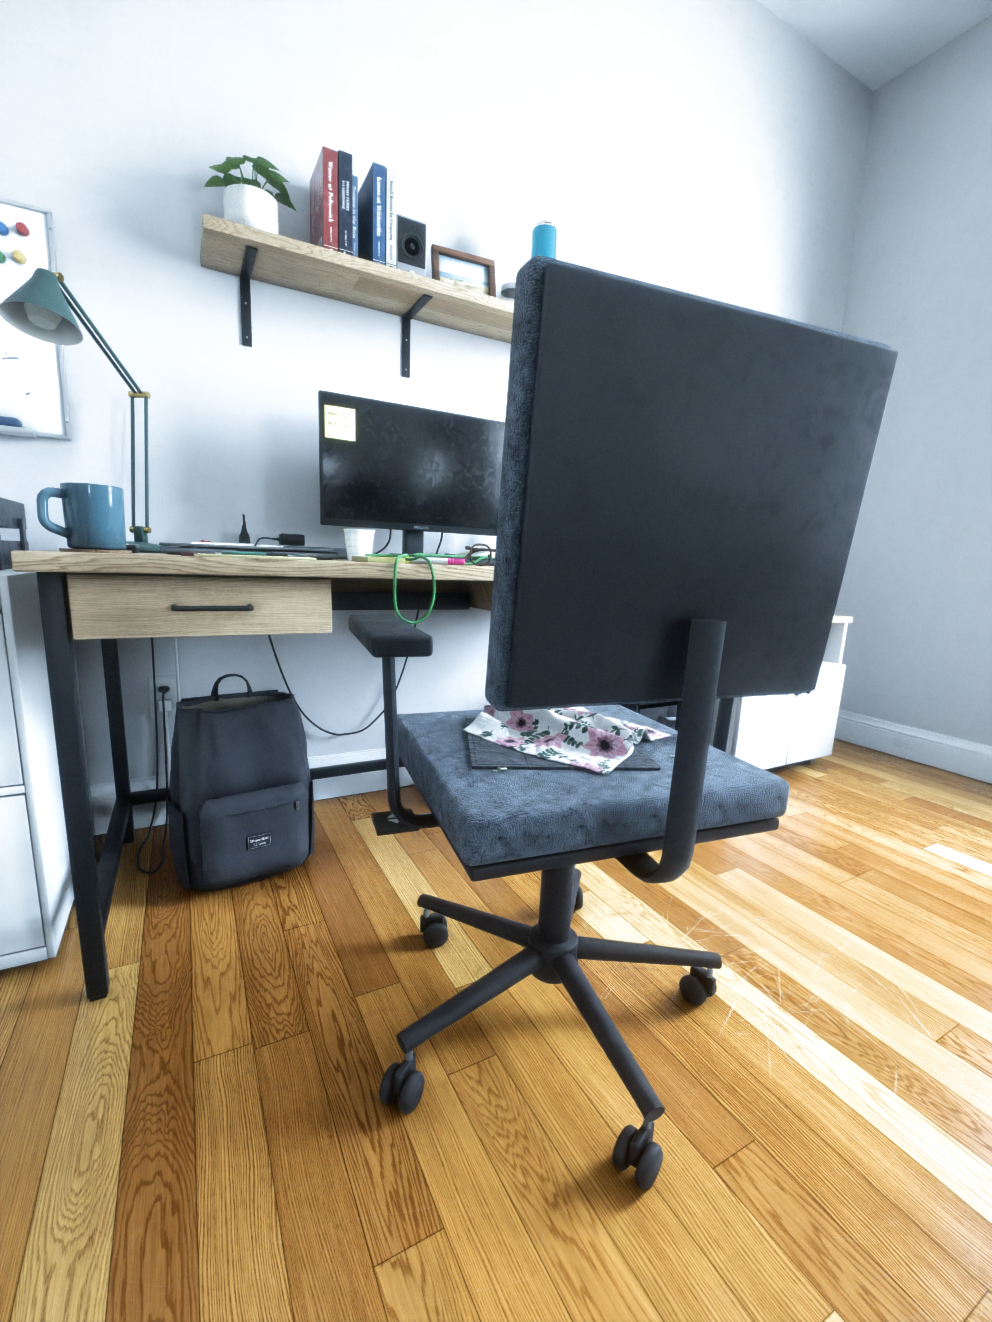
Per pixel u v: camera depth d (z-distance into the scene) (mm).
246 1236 620
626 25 1765
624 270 1928
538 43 1647
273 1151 712
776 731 2022
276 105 1376
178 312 1363
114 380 1330
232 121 1341
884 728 2440
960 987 1047
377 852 1455
